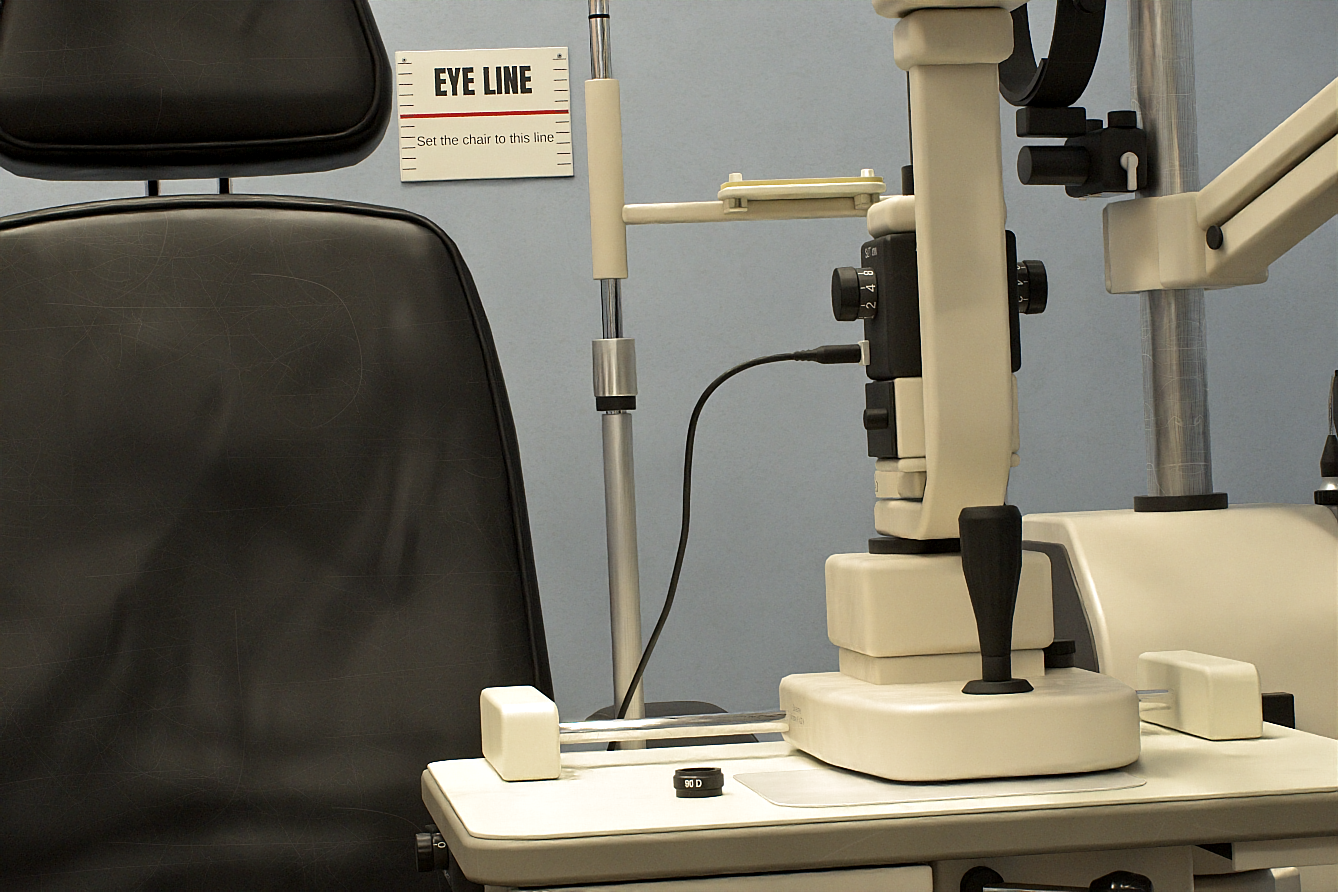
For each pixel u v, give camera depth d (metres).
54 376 2.341
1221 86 3.080
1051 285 3.058
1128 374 3.068
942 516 1.836
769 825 1.617
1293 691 2.352
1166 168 2.471
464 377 2.378
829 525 3.029
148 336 2.358
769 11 3.022
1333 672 2.359
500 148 2.984
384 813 2.306
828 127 3.029
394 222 2.401
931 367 1.800
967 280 1.802
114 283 2.366
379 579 2.351
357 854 2.300
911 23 1.784
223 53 2.417
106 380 2.346
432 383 2.375
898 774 1.725
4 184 2.927
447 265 2.392
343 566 2.351
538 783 1.837
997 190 1.804
